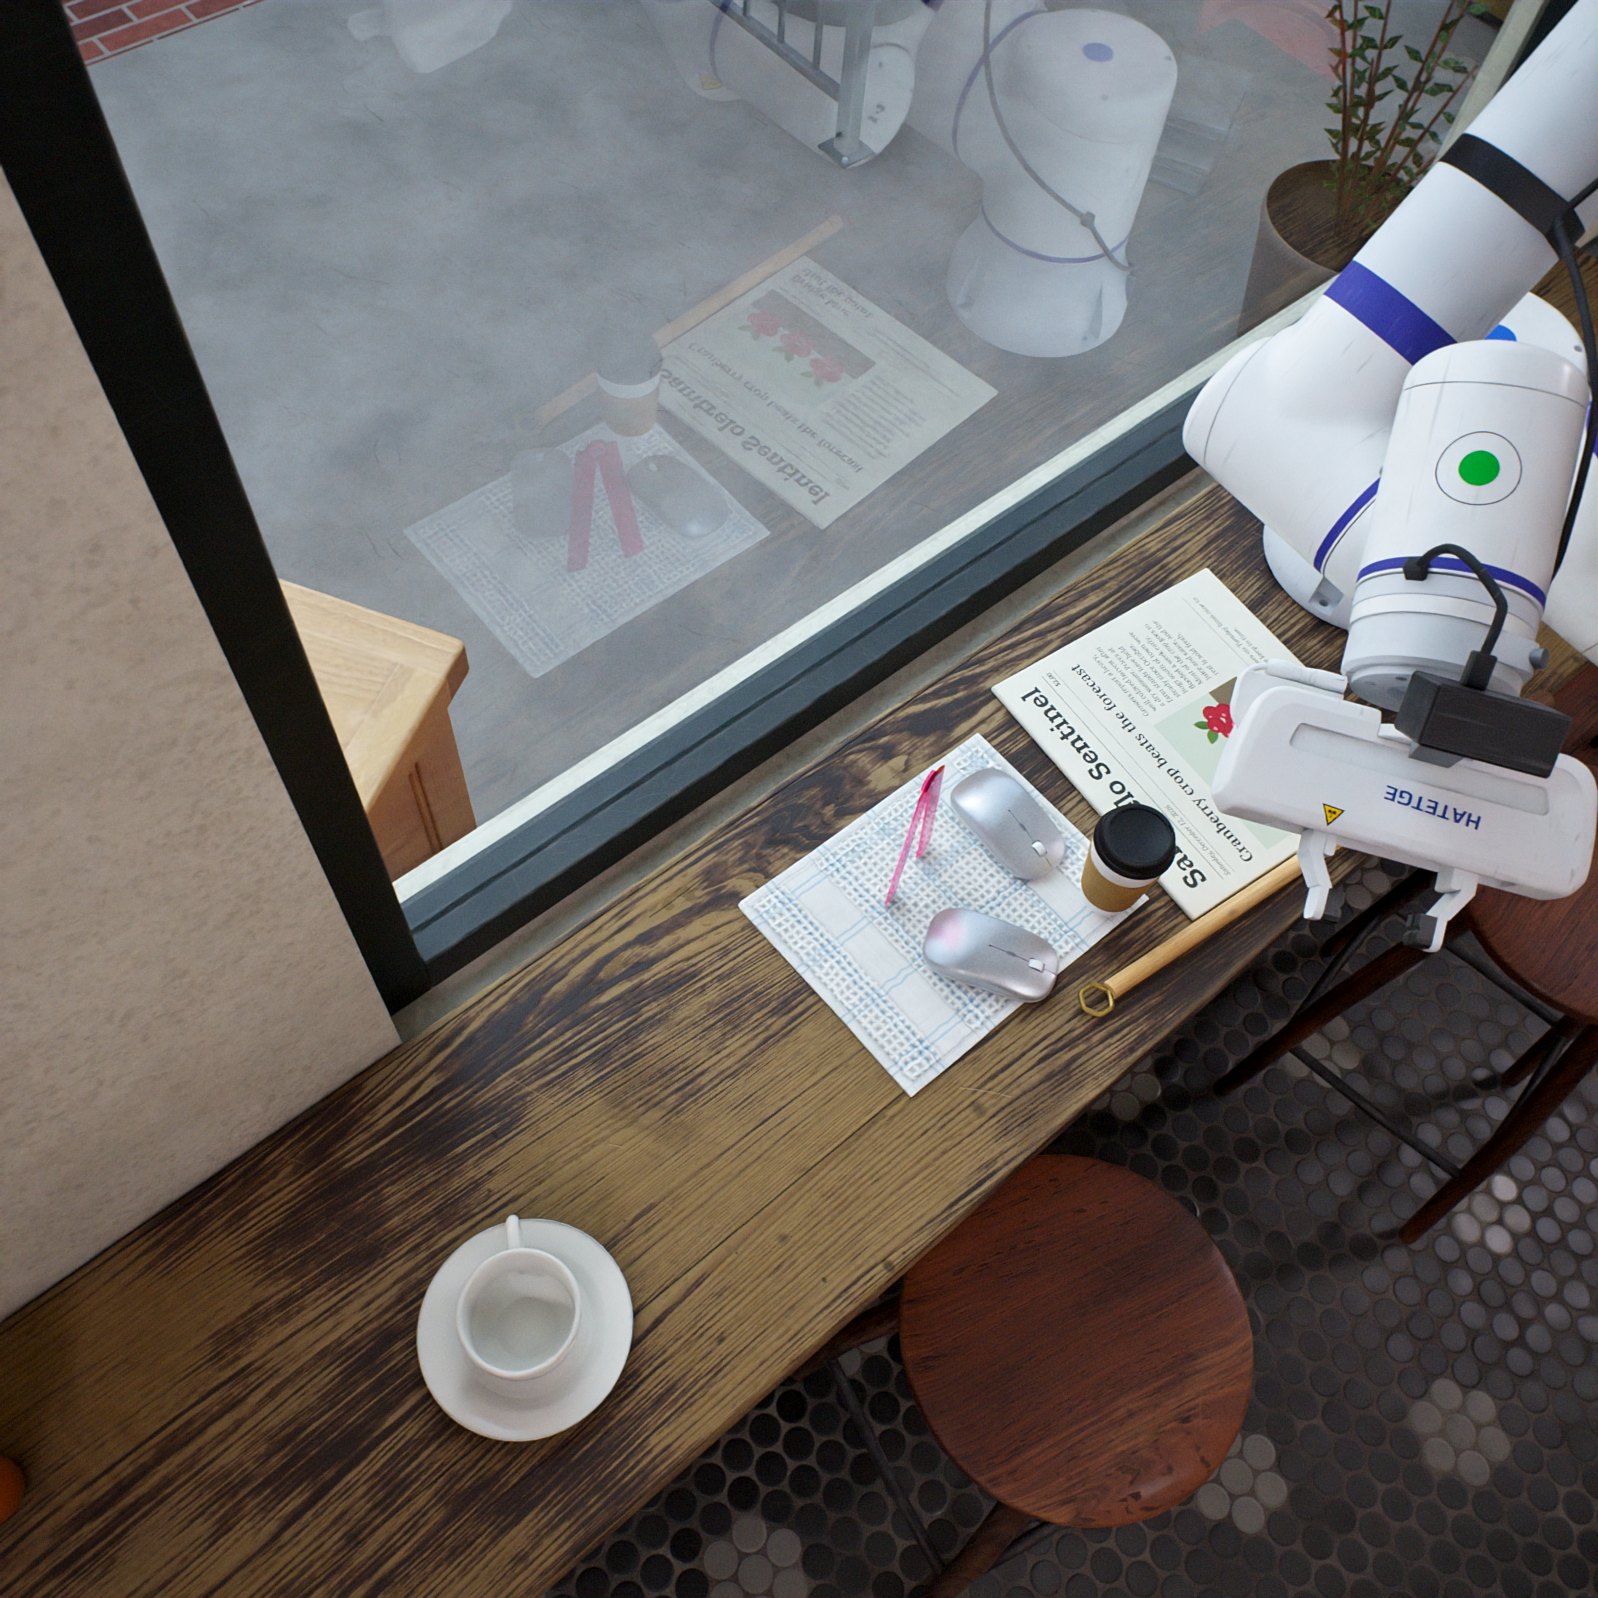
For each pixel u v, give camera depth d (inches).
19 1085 33.27
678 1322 41.76
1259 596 56.50
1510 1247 82.91
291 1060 41.33
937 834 50.16
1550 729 28.21
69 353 21.14
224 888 33.20
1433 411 32.37
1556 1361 79.95
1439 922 31.67
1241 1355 53.73
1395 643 31.53
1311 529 37.93
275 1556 38.17
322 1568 38.11
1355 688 33.40
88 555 23.95
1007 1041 46.70
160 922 32.47
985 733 52.47
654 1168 43.89
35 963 30.54
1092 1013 46.99
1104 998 47.68
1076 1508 50.79
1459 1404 78.47
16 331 20.36
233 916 34.24
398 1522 38.76
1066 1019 47.22
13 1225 37.48
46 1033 32.55
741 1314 41.99
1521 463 31.35
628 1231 42.92
